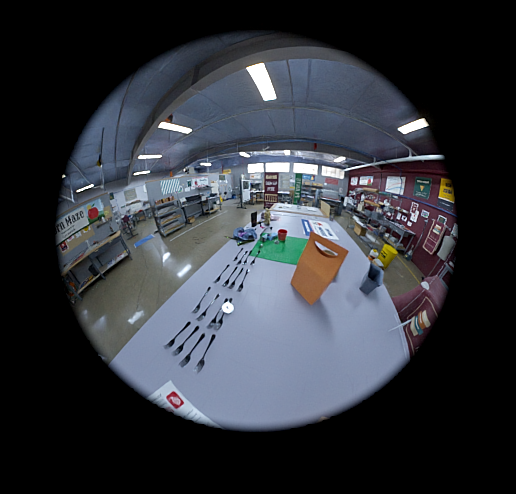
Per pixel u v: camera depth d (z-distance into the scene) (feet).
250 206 21.340
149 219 17.576
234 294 1.680
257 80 1.987
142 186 17.027
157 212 7.817
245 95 3.781
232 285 1.857
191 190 13.536
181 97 1.714
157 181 8.058
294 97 3.522
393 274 3.103
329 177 21.952
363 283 1.266
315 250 1.316
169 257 6.385
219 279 1.979
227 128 9.516
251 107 5.453
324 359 0.500
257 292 1.731
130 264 4.636
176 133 7.548
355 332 0.659
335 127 5.739
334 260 1.046
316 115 5.056
